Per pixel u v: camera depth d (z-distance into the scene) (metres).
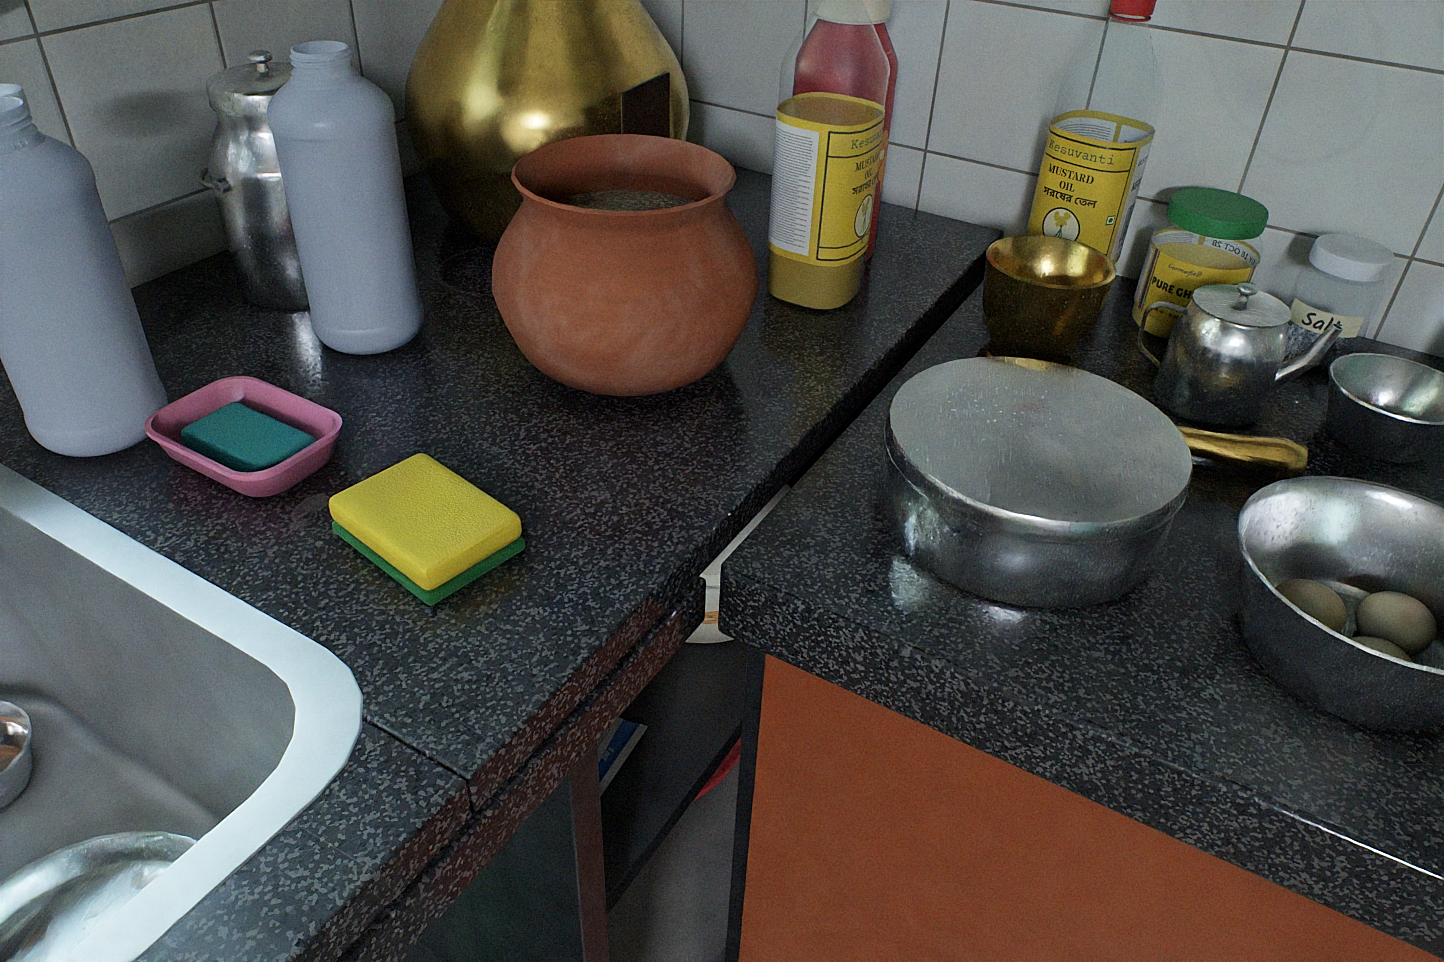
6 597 0.711
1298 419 0.819
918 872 0.737
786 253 0.876
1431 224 0.867
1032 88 0.981
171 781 0.706
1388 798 0.526
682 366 0.736
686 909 1.280
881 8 0.851
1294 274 0.942
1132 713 0.567
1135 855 0.618
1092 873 0.645
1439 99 0.822
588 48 0.877
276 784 0.486
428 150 0.926
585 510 0.663
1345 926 0.563
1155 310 0.908
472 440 0.722
